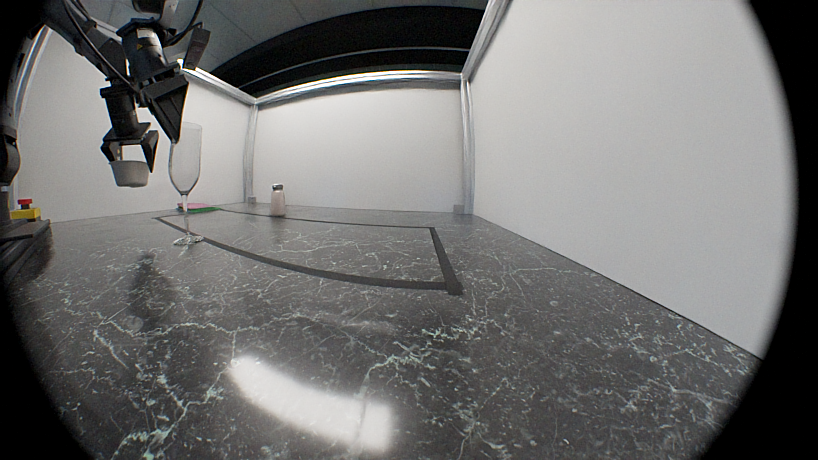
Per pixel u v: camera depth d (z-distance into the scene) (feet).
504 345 0.254
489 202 1.677
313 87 2.363
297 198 2.615
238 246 0.700
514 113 1.128
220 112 1.931
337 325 0.335
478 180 2.015
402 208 2.415
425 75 2.152
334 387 0.181
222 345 0.187
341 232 1.179
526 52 0.814
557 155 0.719
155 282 0.238
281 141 2.614
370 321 0.361
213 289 0.339
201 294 0.298
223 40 2.706
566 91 0.576
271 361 0.199
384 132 2.394
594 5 0.231
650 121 0.202
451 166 2.306
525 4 0.635
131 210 0.737
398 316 0.384
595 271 0.431
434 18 2.811
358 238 1.060
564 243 0.647
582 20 0.325
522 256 0.716
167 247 0.461
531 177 0.975
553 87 0.663
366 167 2.449
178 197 1.392
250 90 5.676
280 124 2.605
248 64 4.067
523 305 0.371
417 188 2.377
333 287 0.500
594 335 0.186
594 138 0.463
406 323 0.358
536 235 0.894
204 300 0.282
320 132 2.513
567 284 0.412
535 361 0.193
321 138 2.515
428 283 0.549
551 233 0.757
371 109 2.400
